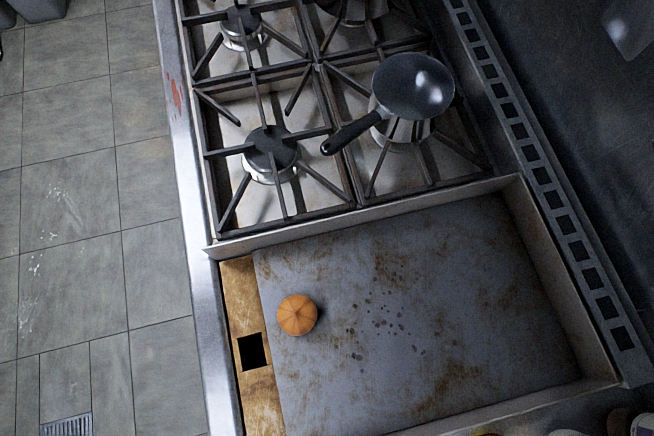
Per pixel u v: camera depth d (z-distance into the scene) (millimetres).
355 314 664
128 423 1392
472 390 622
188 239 723
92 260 1600
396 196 739
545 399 568
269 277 688
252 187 808
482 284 680
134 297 1546
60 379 1444
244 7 921
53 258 1604
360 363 637
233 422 618
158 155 1766
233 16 912
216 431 614
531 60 711
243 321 689
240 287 710
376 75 731
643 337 615
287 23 961
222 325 672
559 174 715
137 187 1712
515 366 634
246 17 910
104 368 1456
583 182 656
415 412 612
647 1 435
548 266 652
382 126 737
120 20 2047
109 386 1435
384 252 702
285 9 977
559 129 682
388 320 661
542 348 643
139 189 1709
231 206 715
